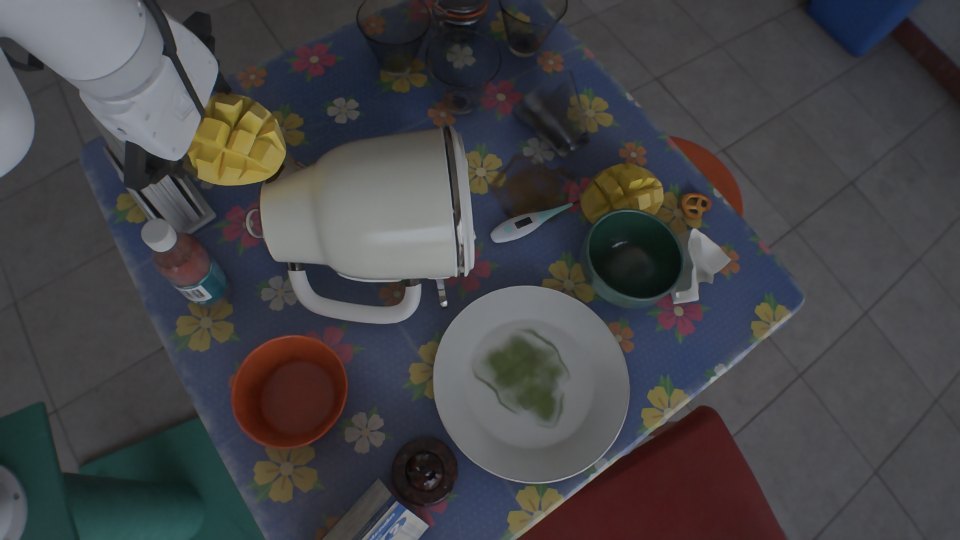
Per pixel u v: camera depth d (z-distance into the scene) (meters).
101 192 0.662
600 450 0.591
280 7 1.773
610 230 0.678
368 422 0.596
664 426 1.111
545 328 0.652
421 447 0.565
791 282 0.719
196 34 0.462
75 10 0.278
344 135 0.730
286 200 0.551
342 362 0.617
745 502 0.902
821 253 1.637
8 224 1.395
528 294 0.653
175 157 0.460
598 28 1.882
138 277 0.628
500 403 0.612
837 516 1.343
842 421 1.442
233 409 0.536
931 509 1.371
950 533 1.350
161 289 0.625
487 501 0.579
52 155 1.486
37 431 0.646
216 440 0.572
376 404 0.604
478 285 0.670
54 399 1.247
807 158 1.771
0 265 1.350
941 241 1.713
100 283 1.366
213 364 0.601
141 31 0.340
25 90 1.559
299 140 0.719
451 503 0.575
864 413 1.457
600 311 0.674
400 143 0.554
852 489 1.373
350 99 0.752
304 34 1.738
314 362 0.604
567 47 0.831
